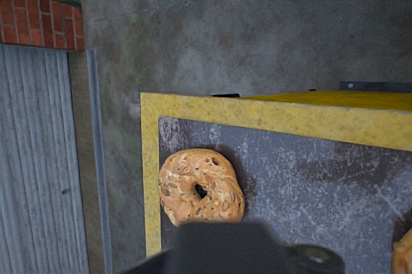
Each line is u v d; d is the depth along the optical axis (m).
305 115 0.191
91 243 2.498
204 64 1.337
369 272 0.183
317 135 0.189
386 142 0.164
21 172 1.976
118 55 1.737
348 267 0.191
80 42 1.920
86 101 2.082
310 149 0.192
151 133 0.297
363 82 0.934
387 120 0.162
